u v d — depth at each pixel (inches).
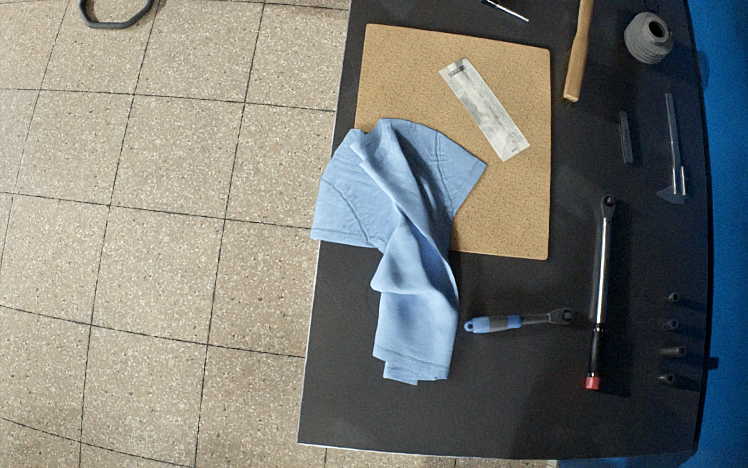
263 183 73.47
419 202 38.41
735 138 37.39
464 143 40.20
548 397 36.78
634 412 36.60
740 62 36.35
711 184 40.82
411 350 36.93
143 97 75.58
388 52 41.53
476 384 36.89
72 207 72.06
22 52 76.86
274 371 68.59
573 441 36.14
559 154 40.44
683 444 36.05
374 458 66.66
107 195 72.55
